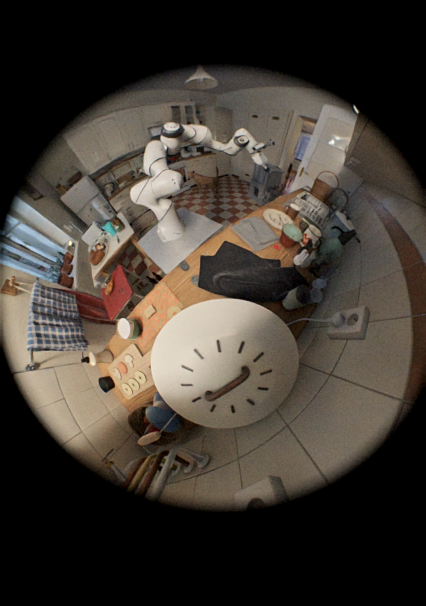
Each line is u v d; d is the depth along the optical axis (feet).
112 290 2.366
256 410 0.449
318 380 0.511
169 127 0.481
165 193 1.154
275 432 0.345
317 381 0.512
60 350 0.495
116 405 0.752
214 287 1.483
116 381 0.967
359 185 1.273
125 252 5.253
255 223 1.815
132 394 0.930
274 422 0.441
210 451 0.376
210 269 1.594
